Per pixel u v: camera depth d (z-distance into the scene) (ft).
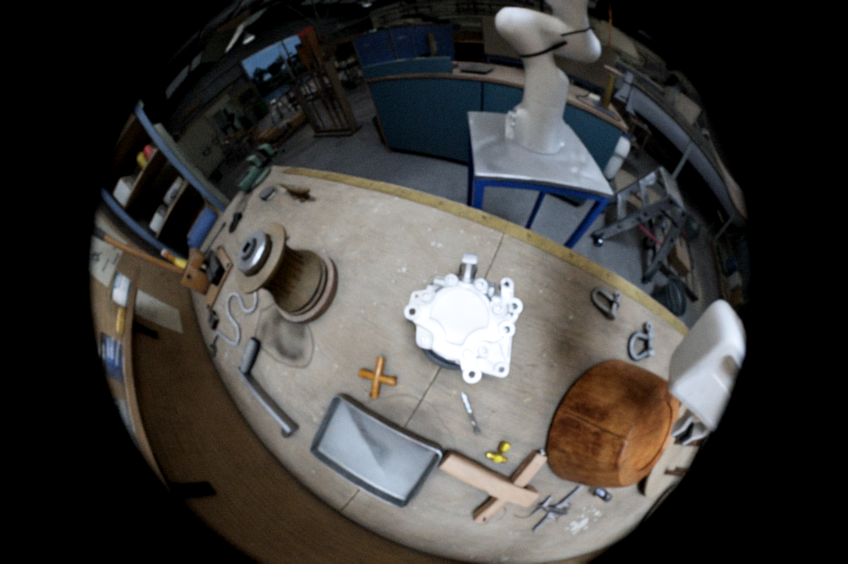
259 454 0.741
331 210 1.586
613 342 0.843
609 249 3.919
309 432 0.913
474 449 0.787
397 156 6.386
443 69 2.989
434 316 0.710
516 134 1.397
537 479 0.617
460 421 0.867
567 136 1.471
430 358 0.938
